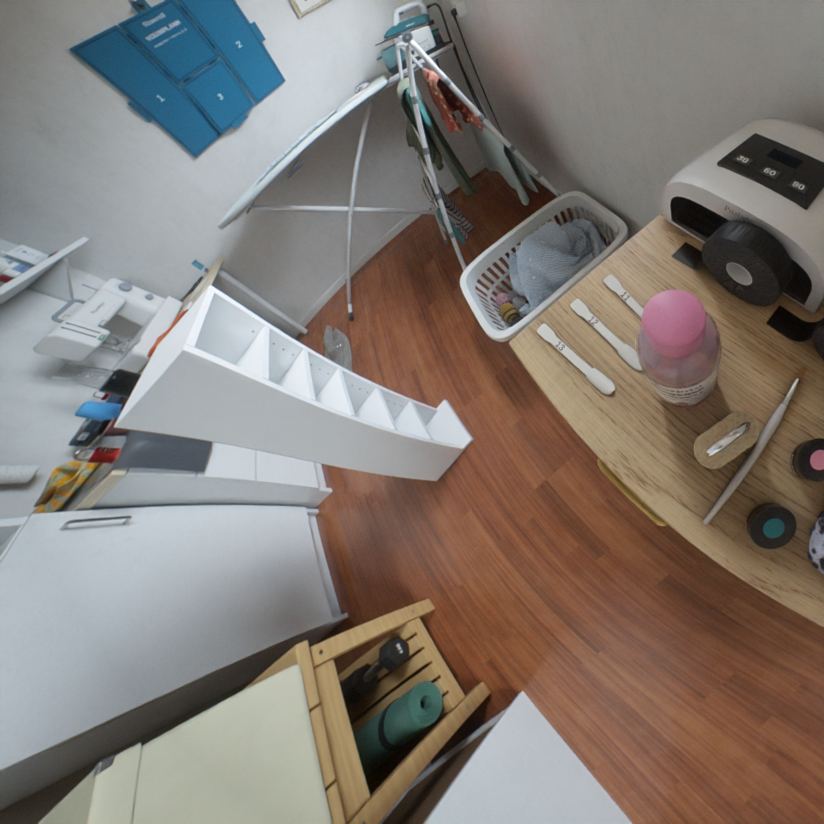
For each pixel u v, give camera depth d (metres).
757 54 0.389
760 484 0.197
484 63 1.185
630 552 0.623
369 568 0.428
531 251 0.971
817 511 0.174
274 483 0.367
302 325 1.123
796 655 0.338
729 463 0.211
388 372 0.996
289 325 1.041
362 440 0.458
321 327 1.142
